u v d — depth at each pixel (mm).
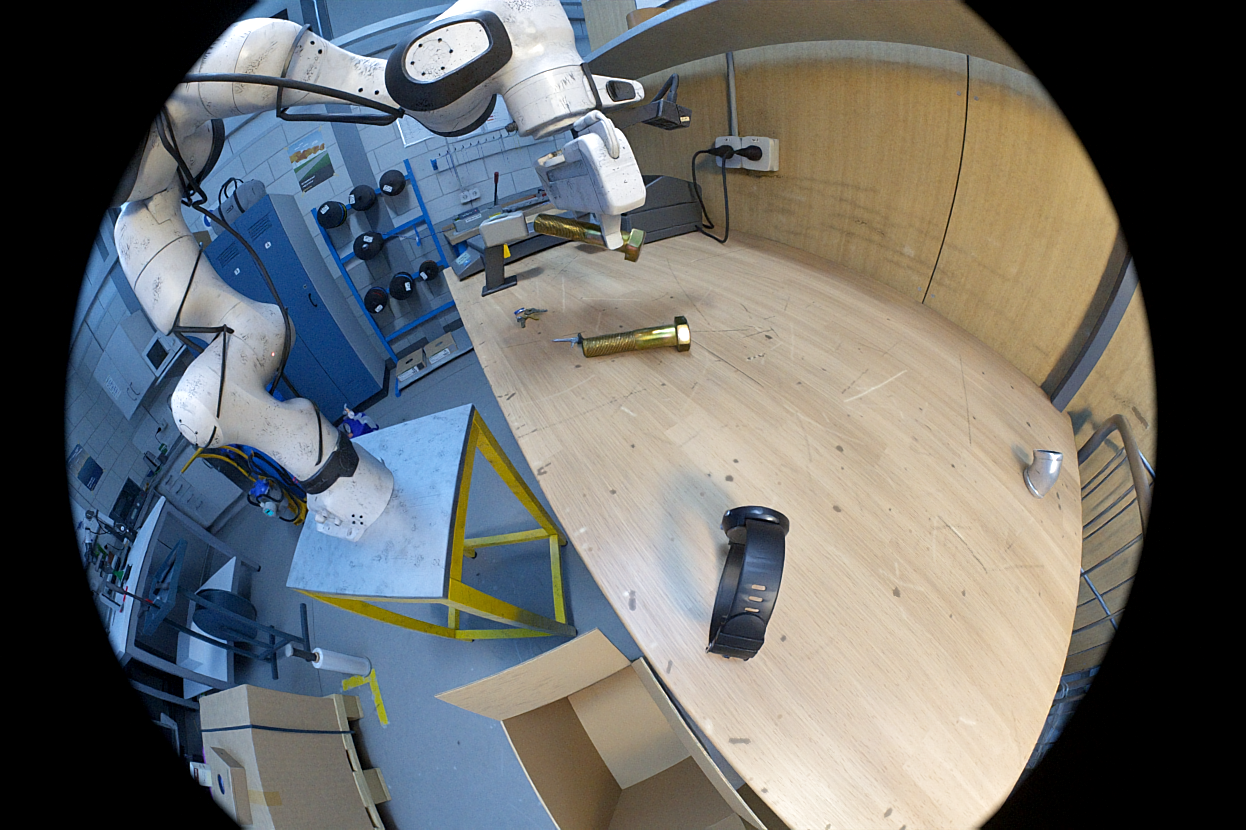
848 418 250
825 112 322
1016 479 142
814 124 360
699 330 381
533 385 355
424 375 2179
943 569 134
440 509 426
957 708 61
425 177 1632
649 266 561
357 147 1173
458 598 364
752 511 149
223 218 647
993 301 244
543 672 368
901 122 217
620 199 206
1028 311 182
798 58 267
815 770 80
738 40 277
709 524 212
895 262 403
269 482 1042
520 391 352
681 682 143
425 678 781
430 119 168
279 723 288
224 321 179
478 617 954
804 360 314
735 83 415
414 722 650
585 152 183
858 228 435
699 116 559
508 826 397
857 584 155
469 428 553
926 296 375
